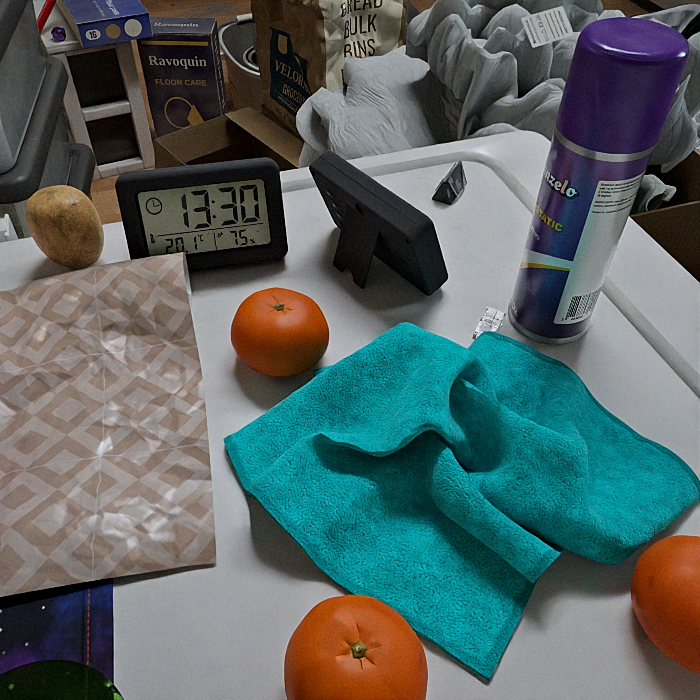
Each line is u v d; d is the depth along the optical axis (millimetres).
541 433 298
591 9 774
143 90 2568
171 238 421
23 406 360
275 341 353
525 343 399
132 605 289
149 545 301
